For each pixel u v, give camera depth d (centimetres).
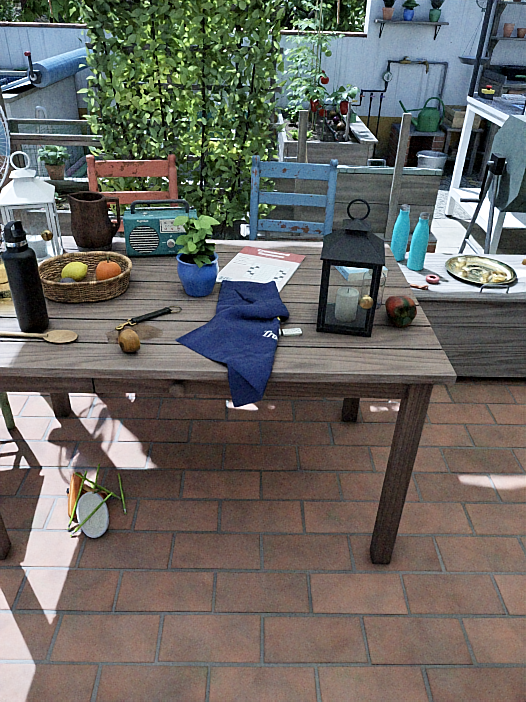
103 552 171.3
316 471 203.6
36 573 164.5
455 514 188.0
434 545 177.3
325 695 138.0
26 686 137.7
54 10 601.9
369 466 206.0
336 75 538.2
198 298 156.0
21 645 146.5
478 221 381.1
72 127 279.2
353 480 200.0
